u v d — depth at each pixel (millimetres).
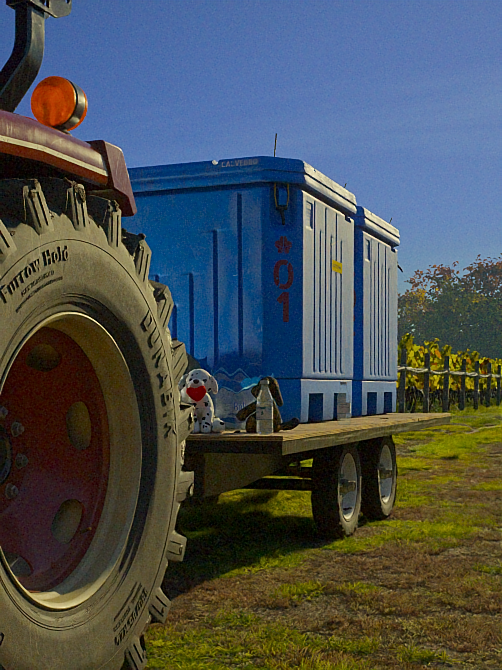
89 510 2483
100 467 2533
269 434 3860
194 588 3828
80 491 2482
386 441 5911
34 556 2307
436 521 5604
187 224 4892
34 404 2423
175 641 3012
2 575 1971
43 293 2111
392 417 6075
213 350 4823
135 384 2524
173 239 4916
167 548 2626
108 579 2376
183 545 2718
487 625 3217
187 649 2927
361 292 6073
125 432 2540
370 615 3373
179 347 2730
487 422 21226
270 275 4758
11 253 2003
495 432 16356
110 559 2404
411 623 3250
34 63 2663
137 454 2535
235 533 5167
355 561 4381
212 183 4839
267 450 3743
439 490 7421
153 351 2571
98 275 2320
